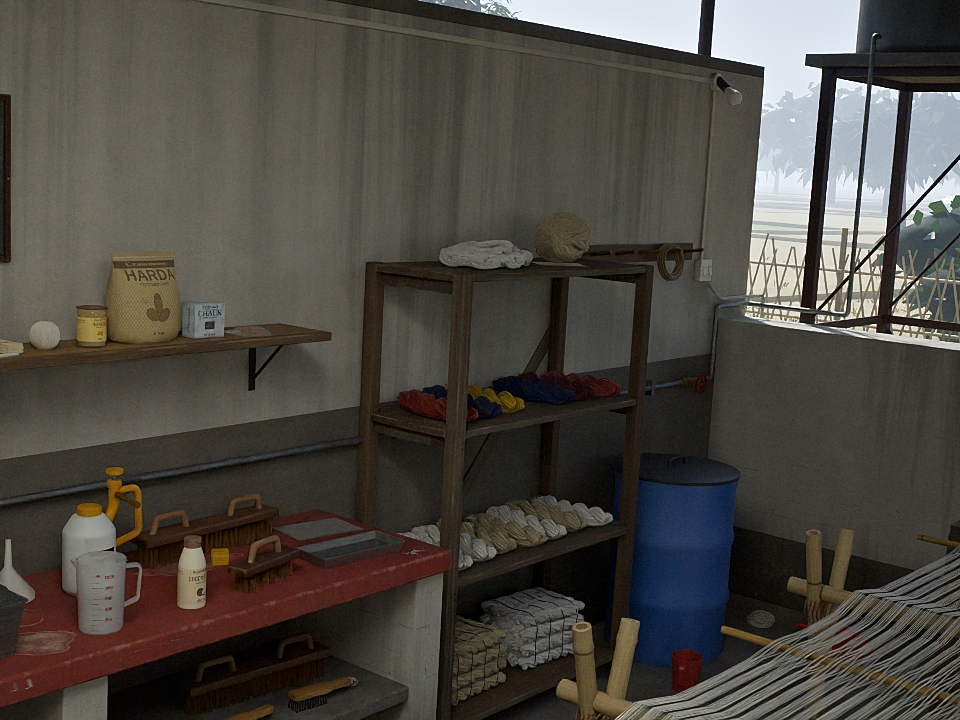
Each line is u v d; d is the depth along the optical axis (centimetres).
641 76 495.9
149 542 325.8
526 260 403.7
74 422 325.2
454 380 374.6
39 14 303.1
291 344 377.4
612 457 516.2
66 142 313.0
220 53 344.2
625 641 241.4
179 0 332.1
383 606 363.6
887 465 521.8
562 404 427.9
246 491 371.8
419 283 383.7
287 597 314.1
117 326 316.0
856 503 531.6
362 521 404.0
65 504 326.4
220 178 349.7
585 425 498.7
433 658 364.2
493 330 447.9
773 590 559.4
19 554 318.3
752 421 559.6
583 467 501.5
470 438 446.2
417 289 415.5
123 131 324.7
